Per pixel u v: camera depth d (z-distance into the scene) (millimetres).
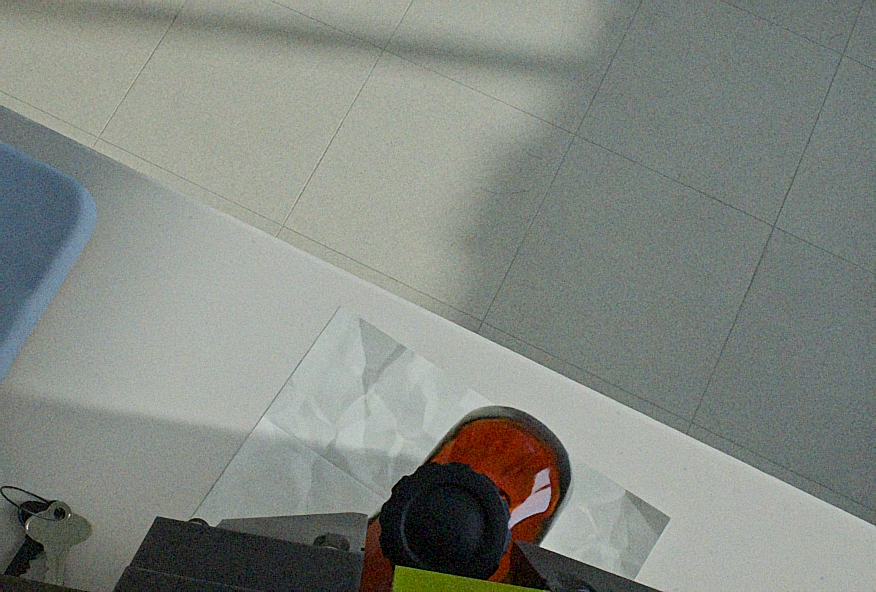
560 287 1365
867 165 1412
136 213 489
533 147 1421
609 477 454
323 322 474
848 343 1341
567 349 1342
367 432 459
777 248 1378
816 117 1432
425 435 459
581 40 1467
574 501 450
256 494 452
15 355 455
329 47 1466
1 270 455
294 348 471
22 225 460
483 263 1375
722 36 1468
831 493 1287
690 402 1321
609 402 463
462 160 1416
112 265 482
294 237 1387
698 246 1380
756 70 1453
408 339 471
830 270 1369
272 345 471
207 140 1427
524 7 1482
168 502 452
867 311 1353
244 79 1453
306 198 1402
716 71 1452
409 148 1421
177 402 464
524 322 1352
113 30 1477
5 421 462
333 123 1433
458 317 1355
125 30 1477
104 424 461
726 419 1315
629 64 1456
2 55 1468
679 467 454
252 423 461
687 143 1421
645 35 1469
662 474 454
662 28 1472
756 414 1316
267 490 453
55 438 460
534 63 1457
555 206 1397
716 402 1321
